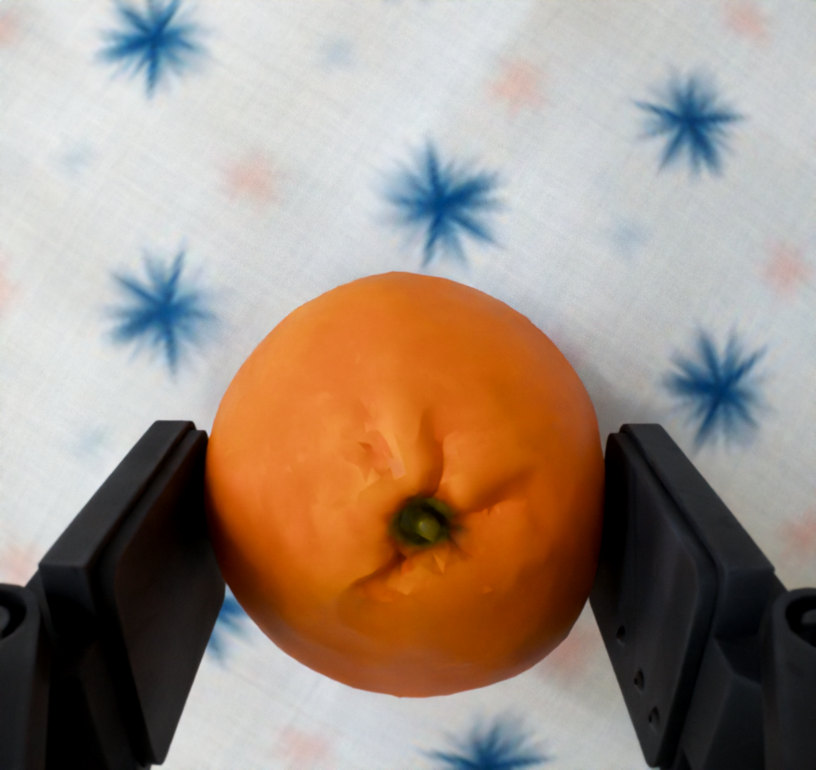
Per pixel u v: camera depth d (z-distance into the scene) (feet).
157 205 0.401
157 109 0.401
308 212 0.407
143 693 0.238
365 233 0.409
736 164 0.422
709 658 0.222
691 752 0.230
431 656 0.264
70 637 0.215
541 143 0.415
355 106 0.408
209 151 0.403
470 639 0.259
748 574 0.212
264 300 0.405
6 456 0.396
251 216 0.405
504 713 0.414
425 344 0.263
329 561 0.243
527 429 0.256
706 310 0.421
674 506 0.259
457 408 0.248
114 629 0.223
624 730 0.419
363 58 0.408
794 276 0.425
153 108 0.401
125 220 0.400
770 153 0.424
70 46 0.397
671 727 0.240
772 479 0.424
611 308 0.417
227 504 0.279
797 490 0.425
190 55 0.402
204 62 0.403
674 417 0.420
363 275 0.409
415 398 0.246
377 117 0.409
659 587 0.256
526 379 0.269
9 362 0.396
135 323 0.401
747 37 0.423
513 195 0.414
